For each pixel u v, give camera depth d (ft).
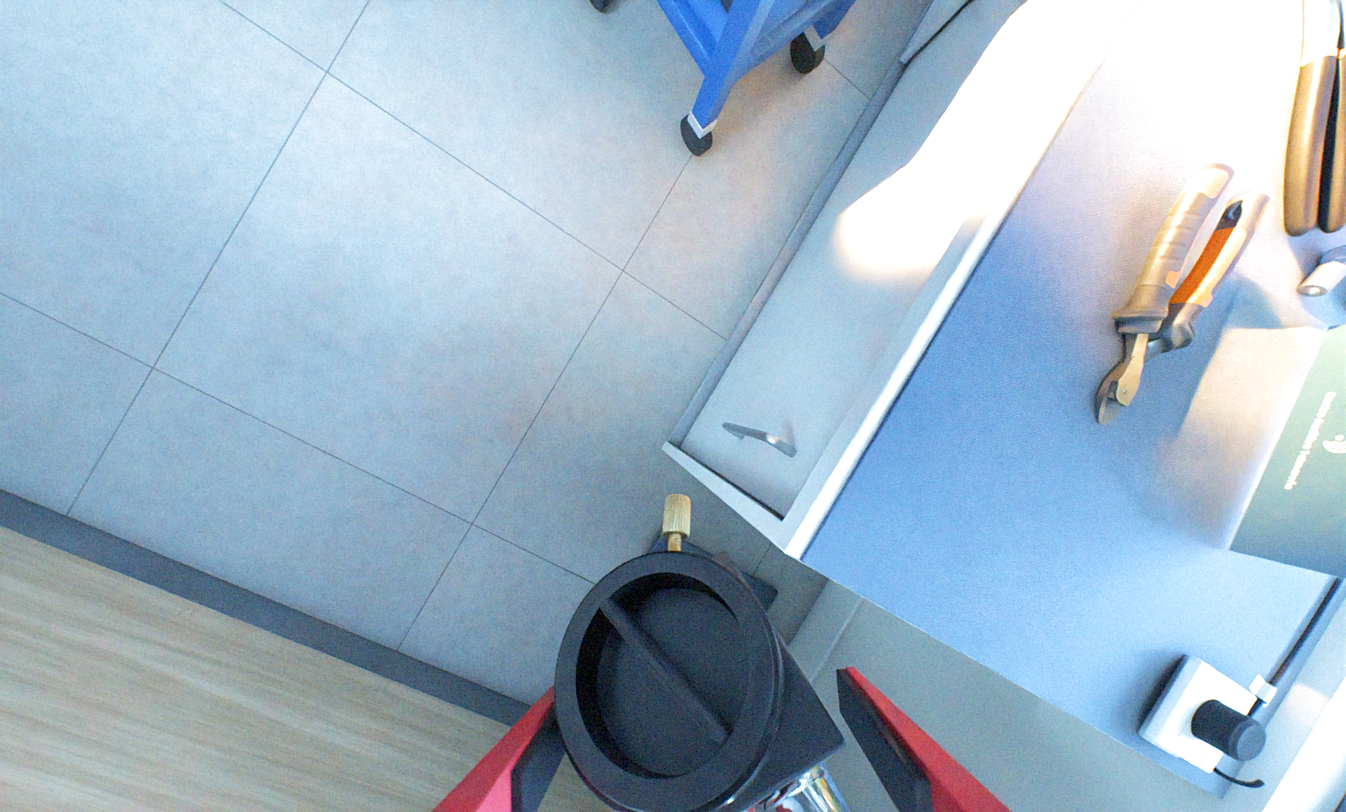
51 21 2.140
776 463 1.443
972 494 1.046
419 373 2.608
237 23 2.269
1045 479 1.079
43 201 2.212
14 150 2.170
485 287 2.618
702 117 2.372
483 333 2.645
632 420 2.864
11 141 2.164
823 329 1.678
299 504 2.574
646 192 2.719
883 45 2.877
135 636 1.939
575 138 2.613
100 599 2.002
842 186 2.495
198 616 2.181
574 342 2.744
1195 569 1.202
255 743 1.815
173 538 2.480
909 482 1.012
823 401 1.384
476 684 2.868
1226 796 1.334
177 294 2.354
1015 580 1.098
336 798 1.793
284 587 2.610
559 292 2.695
